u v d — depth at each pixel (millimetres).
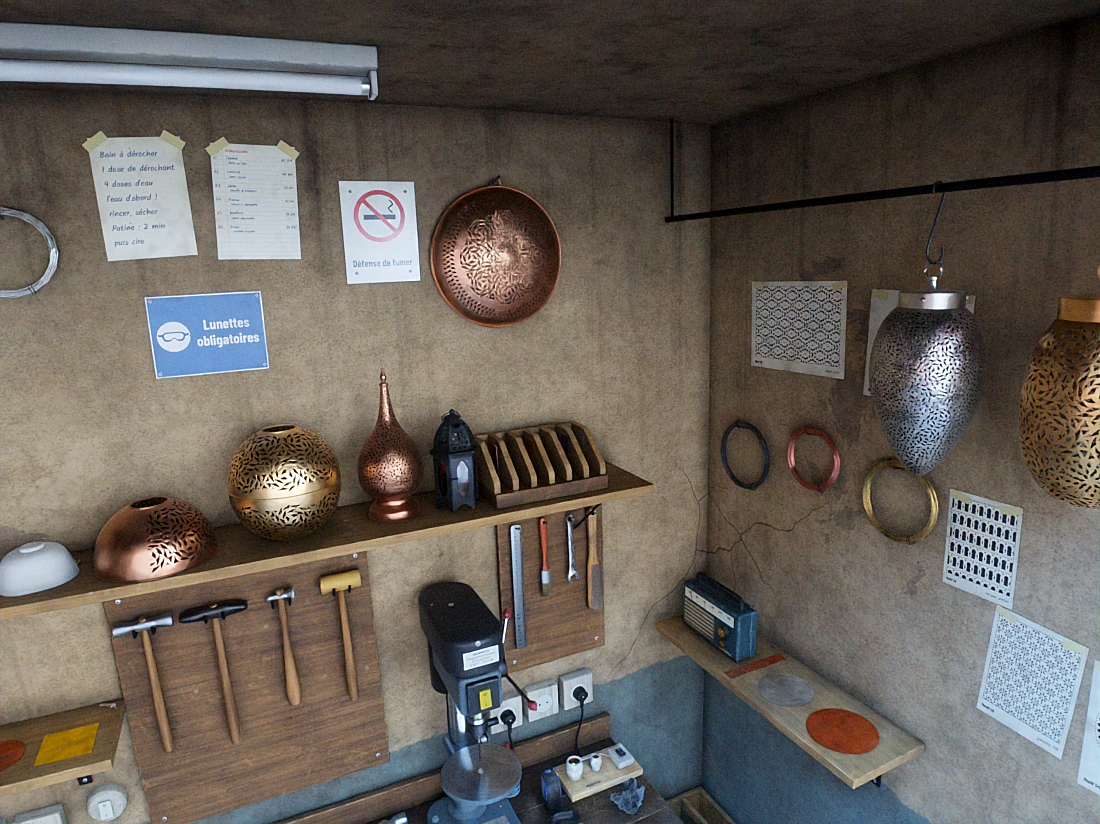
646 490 1486
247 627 1364
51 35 808
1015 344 1056
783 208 1284
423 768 1616
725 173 1629
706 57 1090
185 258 1222
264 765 1427
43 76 823
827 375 1418
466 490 1437
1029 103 988
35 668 1223
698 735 1998
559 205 1520
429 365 1455
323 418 1378
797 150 1416
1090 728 1005
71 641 1243
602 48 1030
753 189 1550
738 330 1657
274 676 1405
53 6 755
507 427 1558
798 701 1441
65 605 1038
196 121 1191
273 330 1309
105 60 867
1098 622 984
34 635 1214
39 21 795
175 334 1234
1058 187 968
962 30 965
